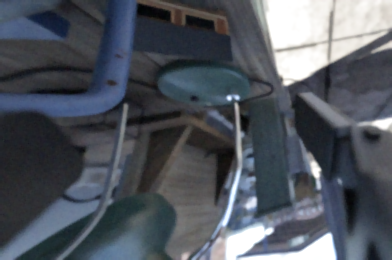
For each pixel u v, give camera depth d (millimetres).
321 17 1185
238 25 309
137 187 443
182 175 569
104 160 587
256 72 416
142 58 334
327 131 58
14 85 351
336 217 3148
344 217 51
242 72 400
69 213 2456
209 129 582
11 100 114
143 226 283
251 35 330
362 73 1882
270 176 555
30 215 51
